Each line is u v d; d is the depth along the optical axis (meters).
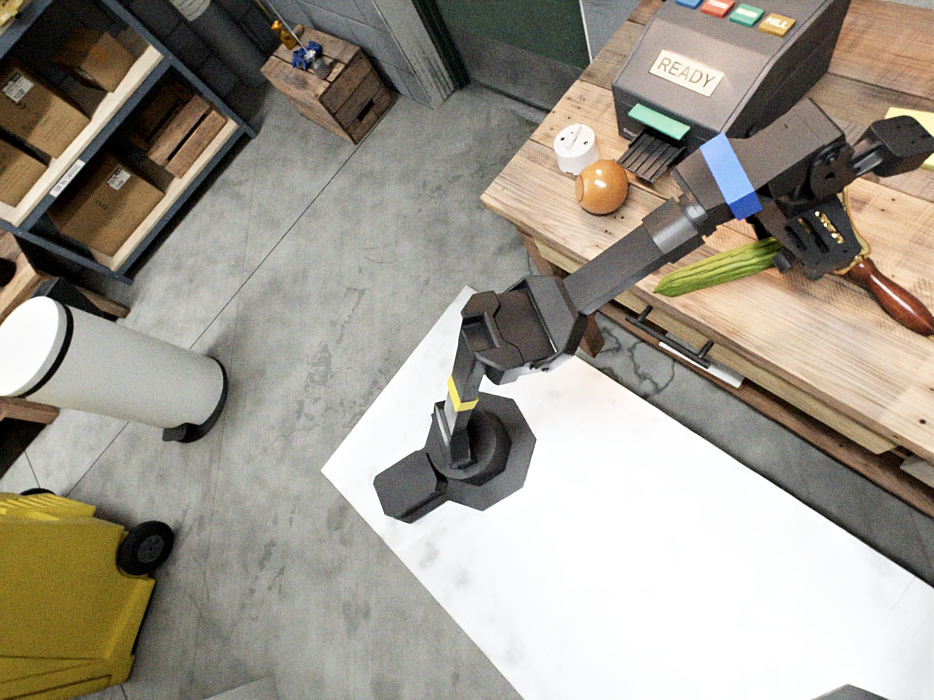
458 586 0.830
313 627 1.684
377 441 0.975
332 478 0.984
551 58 1.737
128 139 2.579
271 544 1.849
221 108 2.527
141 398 1.869
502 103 2.155
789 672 0.646
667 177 0.766
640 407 0.820
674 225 0.445
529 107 2.093
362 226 2.218
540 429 0.868
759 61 0.610
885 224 0.636
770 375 0.726
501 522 0.839
